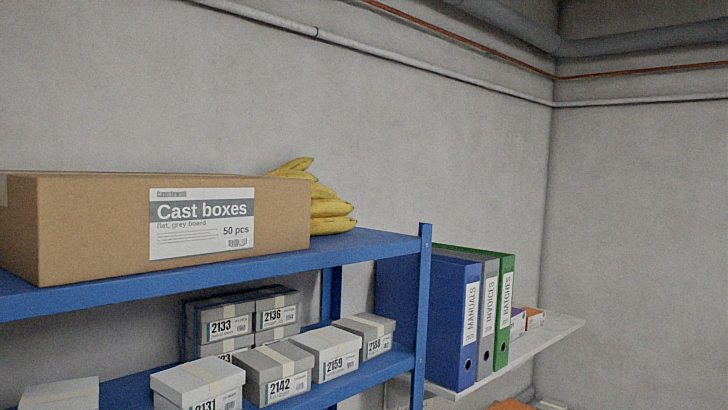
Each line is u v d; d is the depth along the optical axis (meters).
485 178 1.759
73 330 0.811
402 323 1.286
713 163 1.737
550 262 2.164
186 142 0.923
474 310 1.190
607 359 2.013
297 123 1.112
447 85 1.531
